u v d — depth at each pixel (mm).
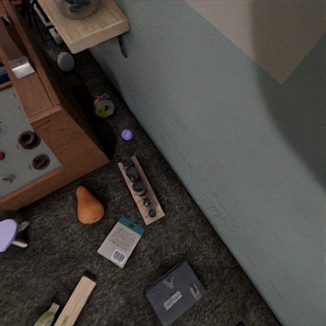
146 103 400
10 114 499
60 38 684
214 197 348
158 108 346
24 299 437
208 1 122
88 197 475
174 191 529
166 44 199
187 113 248
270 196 186
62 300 438
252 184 203
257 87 127
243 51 120
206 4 125
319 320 244
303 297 249
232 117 169
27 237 481
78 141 374
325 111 98
